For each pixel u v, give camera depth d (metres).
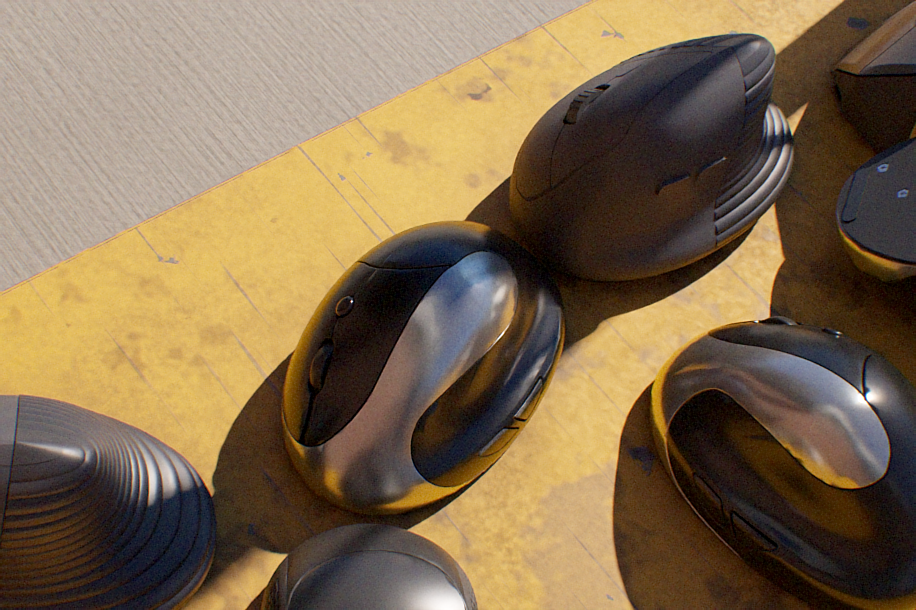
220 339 0.550
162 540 0.475
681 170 0.544
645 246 0.564
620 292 0.579
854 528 0.497
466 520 0.520
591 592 0.510
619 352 0.564
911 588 0.501
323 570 0.468
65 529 0.442
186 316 0.554
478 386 0.512
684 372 0.534
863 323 0.582
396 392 0.495
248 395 0.539
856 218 0.572
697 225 0.571
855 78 0.610
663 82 0.534
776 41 0.661
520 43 0.645
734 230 0.582
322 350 0.506
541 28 0.651
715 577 0.518
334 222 0.584
